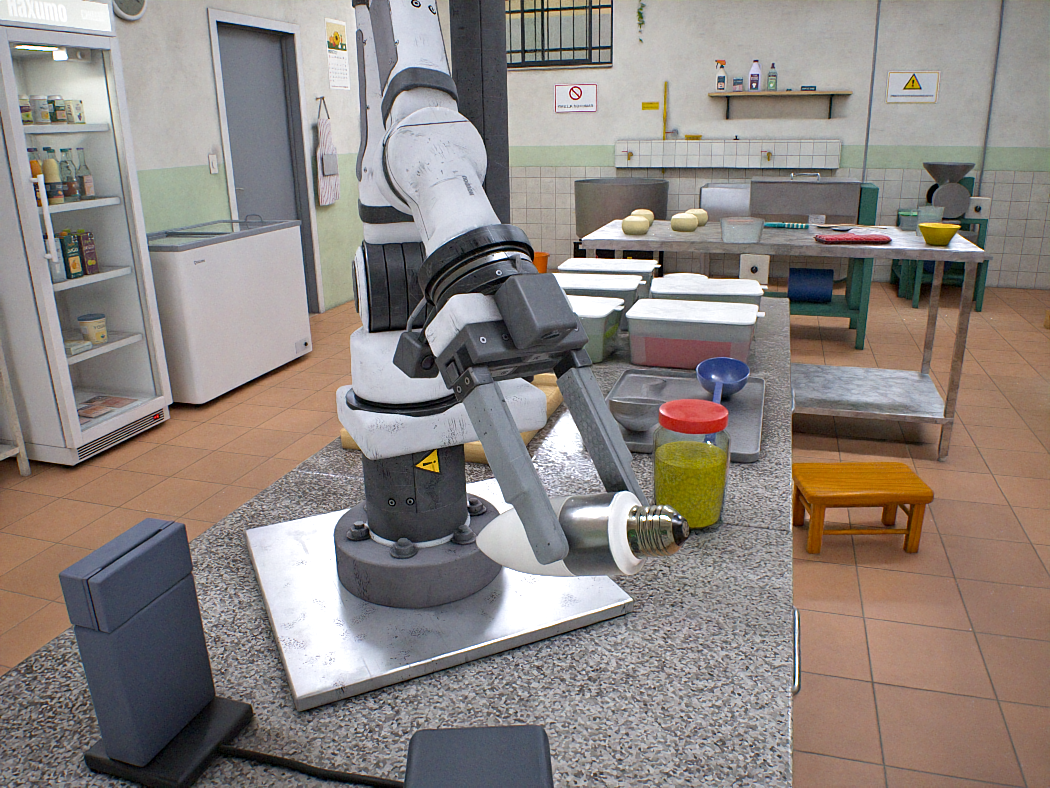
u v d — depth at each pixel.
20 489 3.227
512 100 7.646
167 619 0.567
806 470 2.726
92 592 0.508
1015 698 1.934
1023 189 6.583
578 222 7.044
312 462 1.116
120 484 3.264
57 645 0.715
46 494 3.179
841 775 1.724
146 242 3.644
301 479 1.062
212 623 0.749
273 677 0.673
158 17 4.384
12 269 3.138
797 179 5.034
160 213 4.553
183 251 3.874
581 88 7.415
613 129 7.453
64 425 3.319
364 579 0.746
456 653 0.680
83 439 3.384
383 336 0.714
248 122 5.407
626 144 7.365
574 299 1.646
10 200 3.031
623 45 7.192
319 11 5.911
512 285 0.425
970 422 3.765
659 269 7.497
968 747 1.785
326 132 6.035
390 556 0.745
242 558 0.865
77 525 2.919
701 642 0.710
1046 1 6.117
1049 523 2.790
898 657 2.109
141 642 0.543
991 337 5.262
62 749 0.590
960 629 2.216
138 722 0.545
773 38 6.808
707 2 6.873
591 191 6.781
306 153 5.904
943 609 2.313
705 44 6.986
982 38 6.336
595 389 0.464
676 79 7.150
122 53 4.166
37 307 3.175
